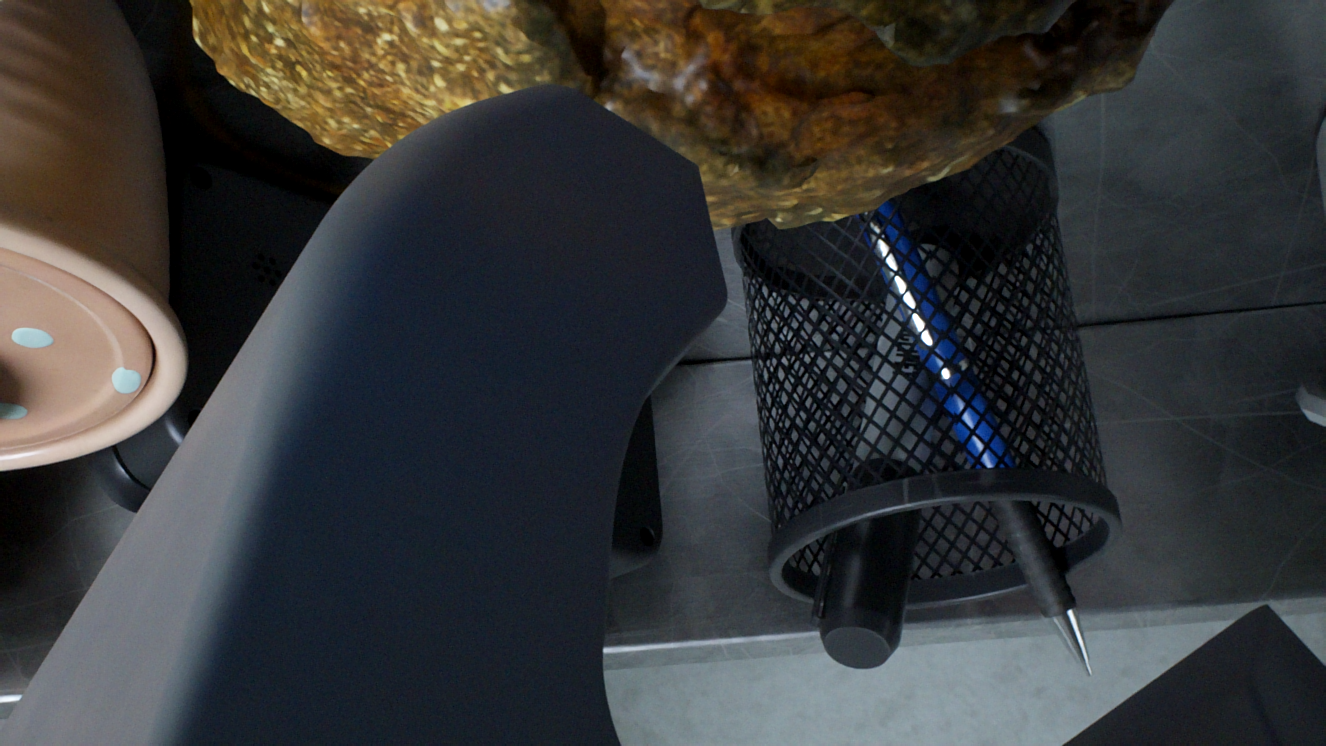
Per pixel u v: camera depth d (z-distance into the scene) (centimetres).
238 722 6.1
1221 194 45.1
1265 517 49.3
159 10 35.7
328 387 7.5
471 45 23.5
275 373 7.7
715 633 50.0
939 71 25.0
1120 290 50.0
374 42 24.7
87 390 34.7
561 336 9.0
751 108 24.5
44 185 29.5
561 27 23.2
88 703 8.0
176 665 6.3
